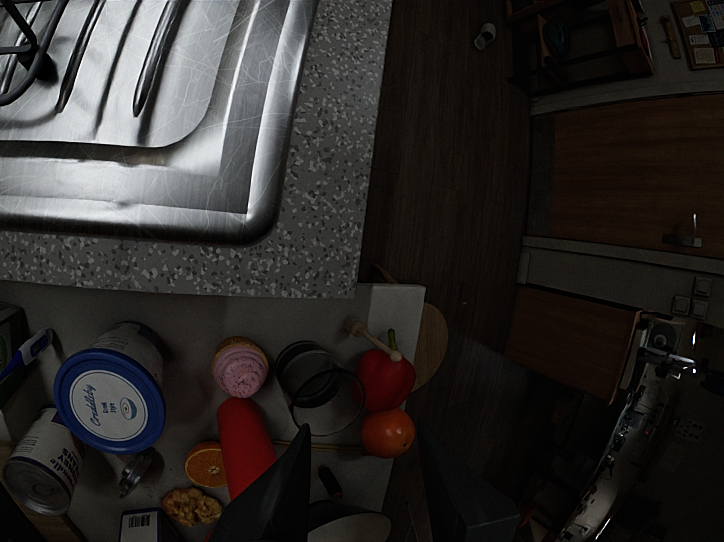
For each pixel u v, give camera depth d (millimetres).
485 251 1590
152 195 122
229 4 125
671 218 967
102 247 114
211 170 134
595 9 1145
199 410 301
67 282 106
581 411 2505
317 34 149
